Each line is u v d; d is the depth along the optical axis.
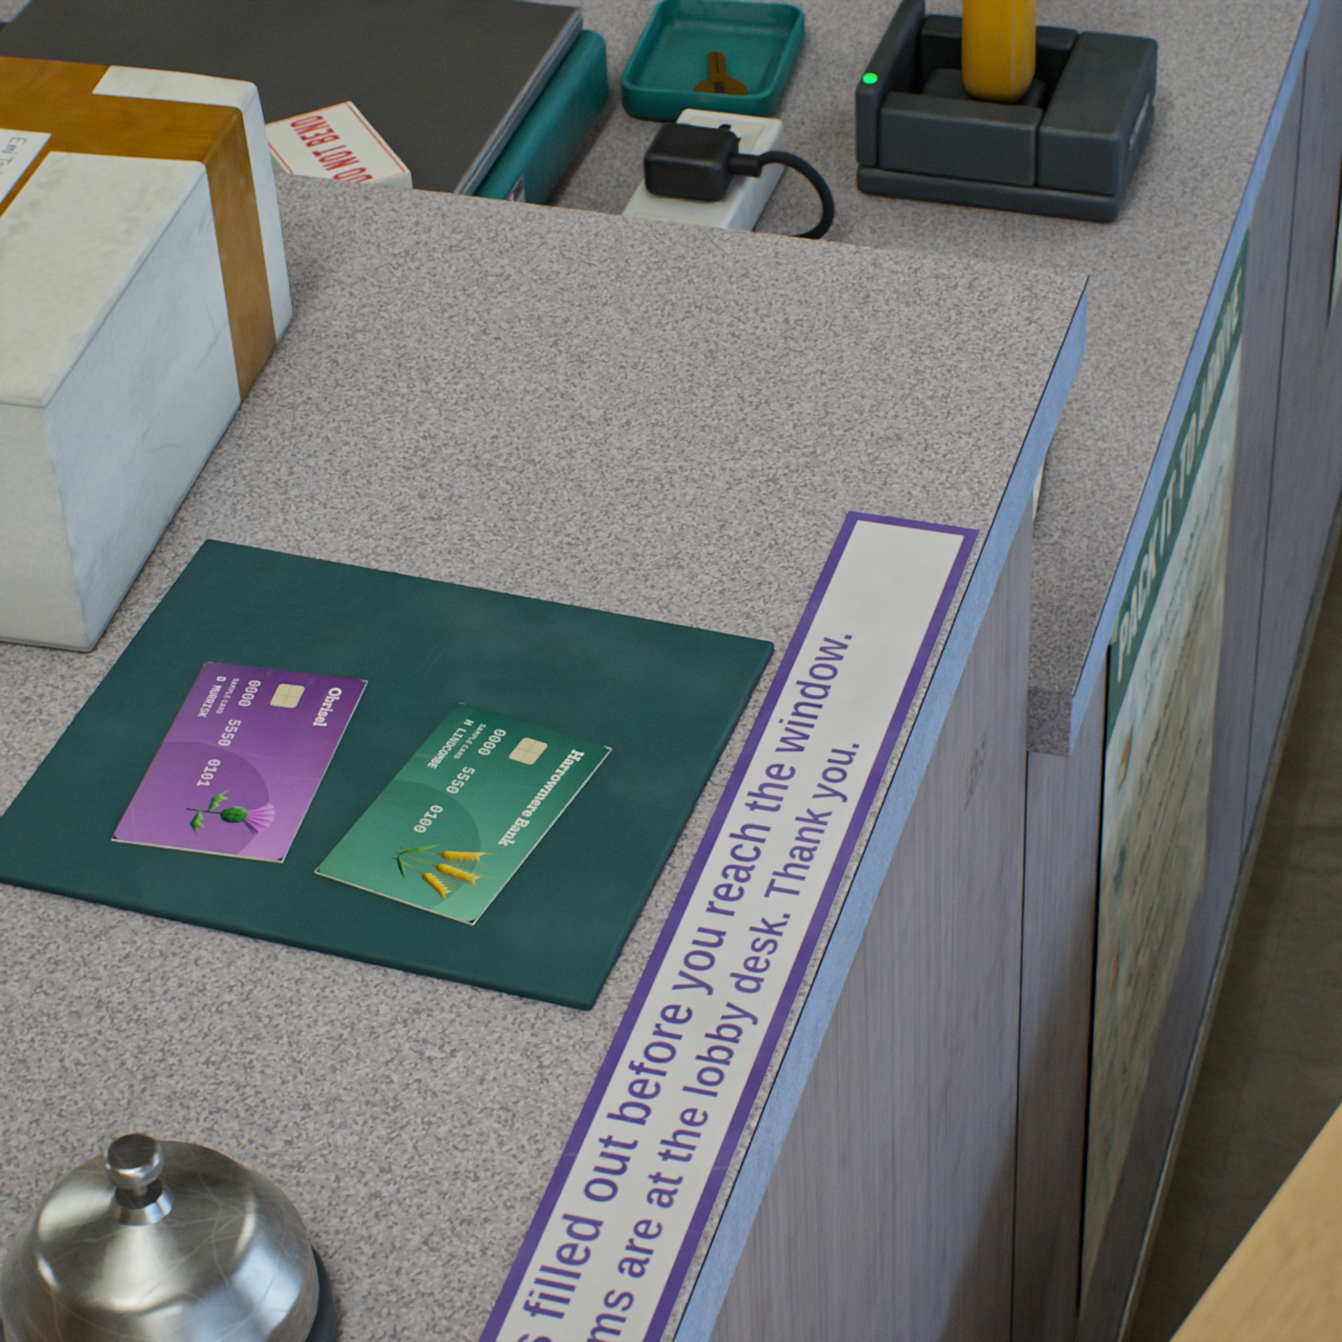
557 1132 0.930
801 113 1.743
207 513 1.159
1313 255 2.235
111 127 1.166
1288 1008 2.491
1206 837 2.153
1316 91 2.093
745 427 1.183
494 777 1.038
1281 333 2.116
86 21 1.717
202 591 1.119
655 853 1.009
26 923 1.005
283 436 1.192
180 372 1.146
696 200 1.624
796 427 1.182
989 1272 1.528
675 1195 0.909
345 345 1.235
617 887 0.999
